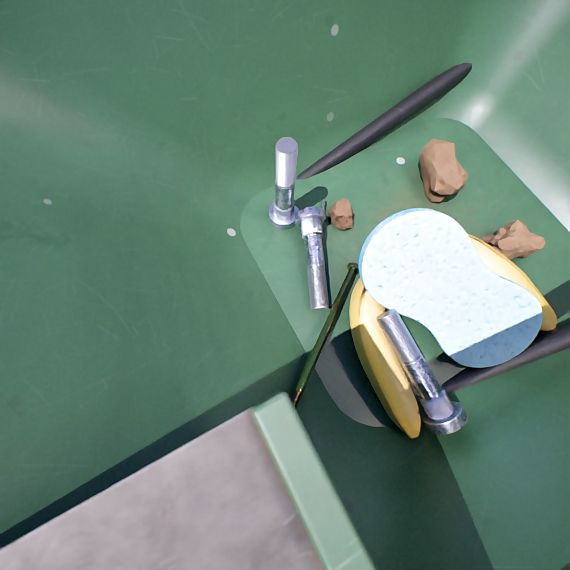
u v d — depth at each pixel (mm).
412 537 228
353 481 278
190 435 230
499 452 260
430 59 418
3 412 173
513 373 329
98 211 288
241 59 319
